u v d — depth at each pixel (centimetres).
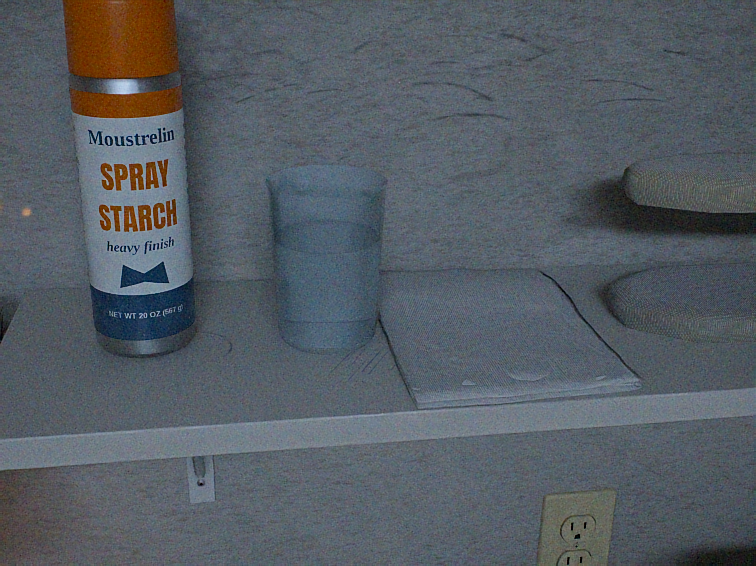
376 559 84.5
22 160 66.3
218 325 64.3
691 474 86.8
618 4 69.1
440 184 72.1
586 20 69.2
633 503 86.9
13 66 63.9
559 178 73.6
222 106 67.2
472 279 69.8
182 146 56.9
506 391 55.0
